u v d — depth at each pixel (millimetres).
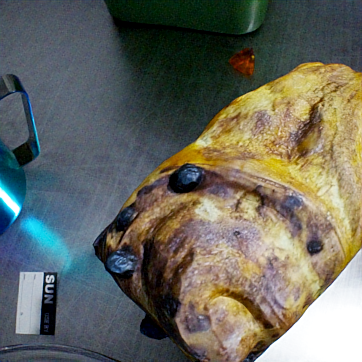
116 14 466
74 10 498
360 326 303
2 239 362
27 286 339
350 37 443
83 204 372
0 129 420
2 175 335
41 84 443
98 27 478
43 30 486
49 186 383
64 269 346
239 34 450
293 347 302
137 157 390
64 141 405
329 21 456
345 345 298
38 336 320
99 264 346
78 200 374
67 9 501
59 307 331
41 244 357
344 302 314
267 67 428
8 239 362
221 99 413
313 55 432
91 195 375
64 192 379
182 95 419
